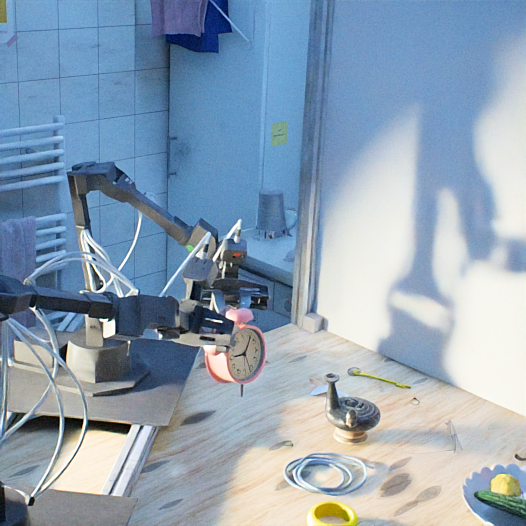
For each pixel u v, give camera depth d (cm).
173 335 155.5
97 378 201.2
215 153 329.0
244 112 314.8
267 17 299.8
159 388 202.5
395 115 216.5
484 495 170.1
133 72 328.8
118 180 192.3
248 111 313.4
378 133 221.0
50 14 300.2
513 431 202.3
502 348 209.2
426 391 217.3
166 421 189.8
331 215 236.5
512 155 197.7
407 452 192.3
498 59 195.4
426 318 222.3
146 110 337.2
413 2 206.9
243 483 179.2
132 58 326.9
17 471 179.2
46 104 308.0
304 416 203.9
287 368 224.7
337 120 228.8
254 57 306.4
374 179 224.6
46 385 201.3
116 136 331.1
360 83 221.7
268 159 317.4
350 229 233.1
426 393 216.4
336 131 229.8
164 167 350.2
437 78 206.6
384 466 187.1
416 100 211.7
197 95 329.4
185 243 195.3
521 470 179.2
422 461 189.4
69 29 306.4
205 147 332.0
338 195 233.5
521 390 208.0
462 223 209.8
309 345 237.1
